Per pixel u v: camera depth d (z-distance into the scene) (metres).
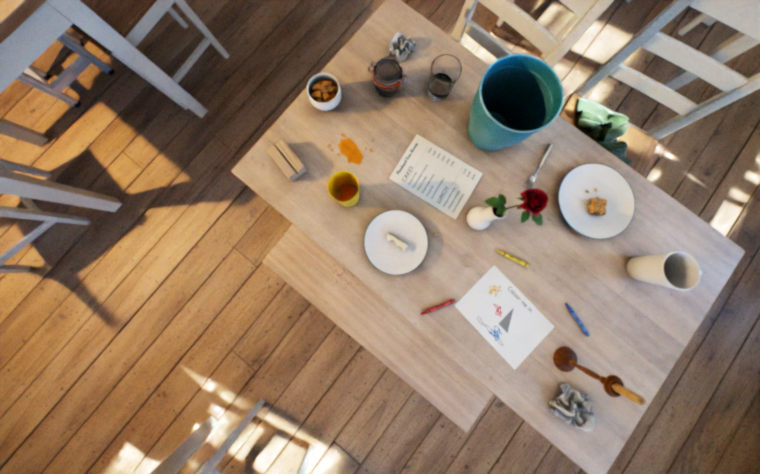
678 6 0.721
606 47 1.573
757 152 1.493
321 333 1.370
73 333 1.370
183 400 1.330
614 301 0.661
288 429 1.313
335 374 1.345
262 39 1.579
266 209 1.457
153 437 1.308
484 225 0.642
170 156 1.488
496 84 0.643
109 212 1.448
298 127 0.717
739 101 1.532
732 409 1.325
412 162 0.703
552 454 1.300
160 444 1.304
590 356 0.645
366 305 0.945
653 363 0.643
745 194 1.463
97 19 0.921
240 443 1.305
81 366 1.349
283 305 1.386
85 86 1.540
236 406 1.326
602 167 0.687
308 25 1.591
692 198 1.460
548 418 0.627
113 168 1.479
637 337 0.650
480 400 0.906
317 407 1.326
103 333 1.369
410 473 1.289
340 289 0.952
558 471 1.290
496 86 0.649
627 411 0.629
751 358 1.355
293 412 1.322
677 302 0.661
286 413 1.322
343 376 1.344
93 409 1.324
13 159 1.485
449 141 0.713
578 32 0.729
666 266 0.631
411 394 1.338
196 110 1.451
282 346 1.362
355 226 0.684
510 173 0.702
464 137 0.714
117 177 1.472
